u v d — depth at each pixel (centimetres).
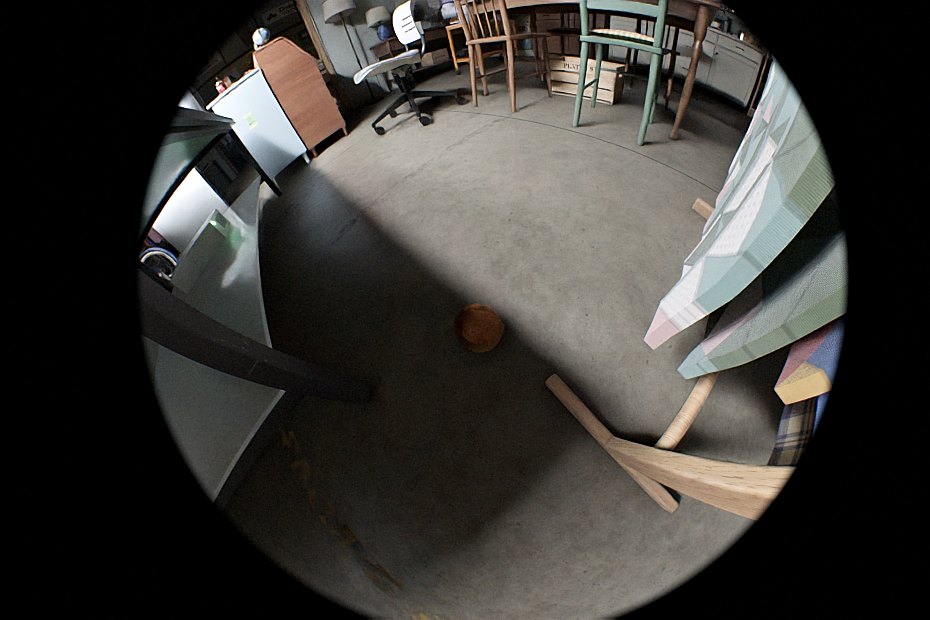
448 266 59.5
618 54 189.7
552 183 72.0
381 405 42.4
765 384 27.5
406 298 56.2
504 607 15.5
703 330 39.4
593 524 24.6
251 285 36.9
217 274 46.0
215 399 21.9
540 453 34.2
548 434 35.9
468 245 62.3
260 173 101.2
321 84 111.6
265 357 20.7
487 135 99.3
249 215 63.3
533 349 45.2
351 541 24.3
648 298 46.4
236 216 71.5
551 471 32.0
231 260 47.3
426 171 88.3
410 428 39.4
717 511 17.2
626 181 68.9
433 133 112.2
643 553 17.9
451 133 107.6
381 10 142.0
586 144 84.9
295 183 125.7
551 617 12.4
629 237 56.2
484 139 97.1
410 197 79.6
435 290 56.2
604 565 18.6
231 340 16.1
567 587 17.0
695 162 73.2
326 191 100.8
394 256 64.6
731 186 19.3
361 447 37.4
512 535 25.8
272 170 118.0
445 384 43.7
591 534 23.5
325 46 146.7
